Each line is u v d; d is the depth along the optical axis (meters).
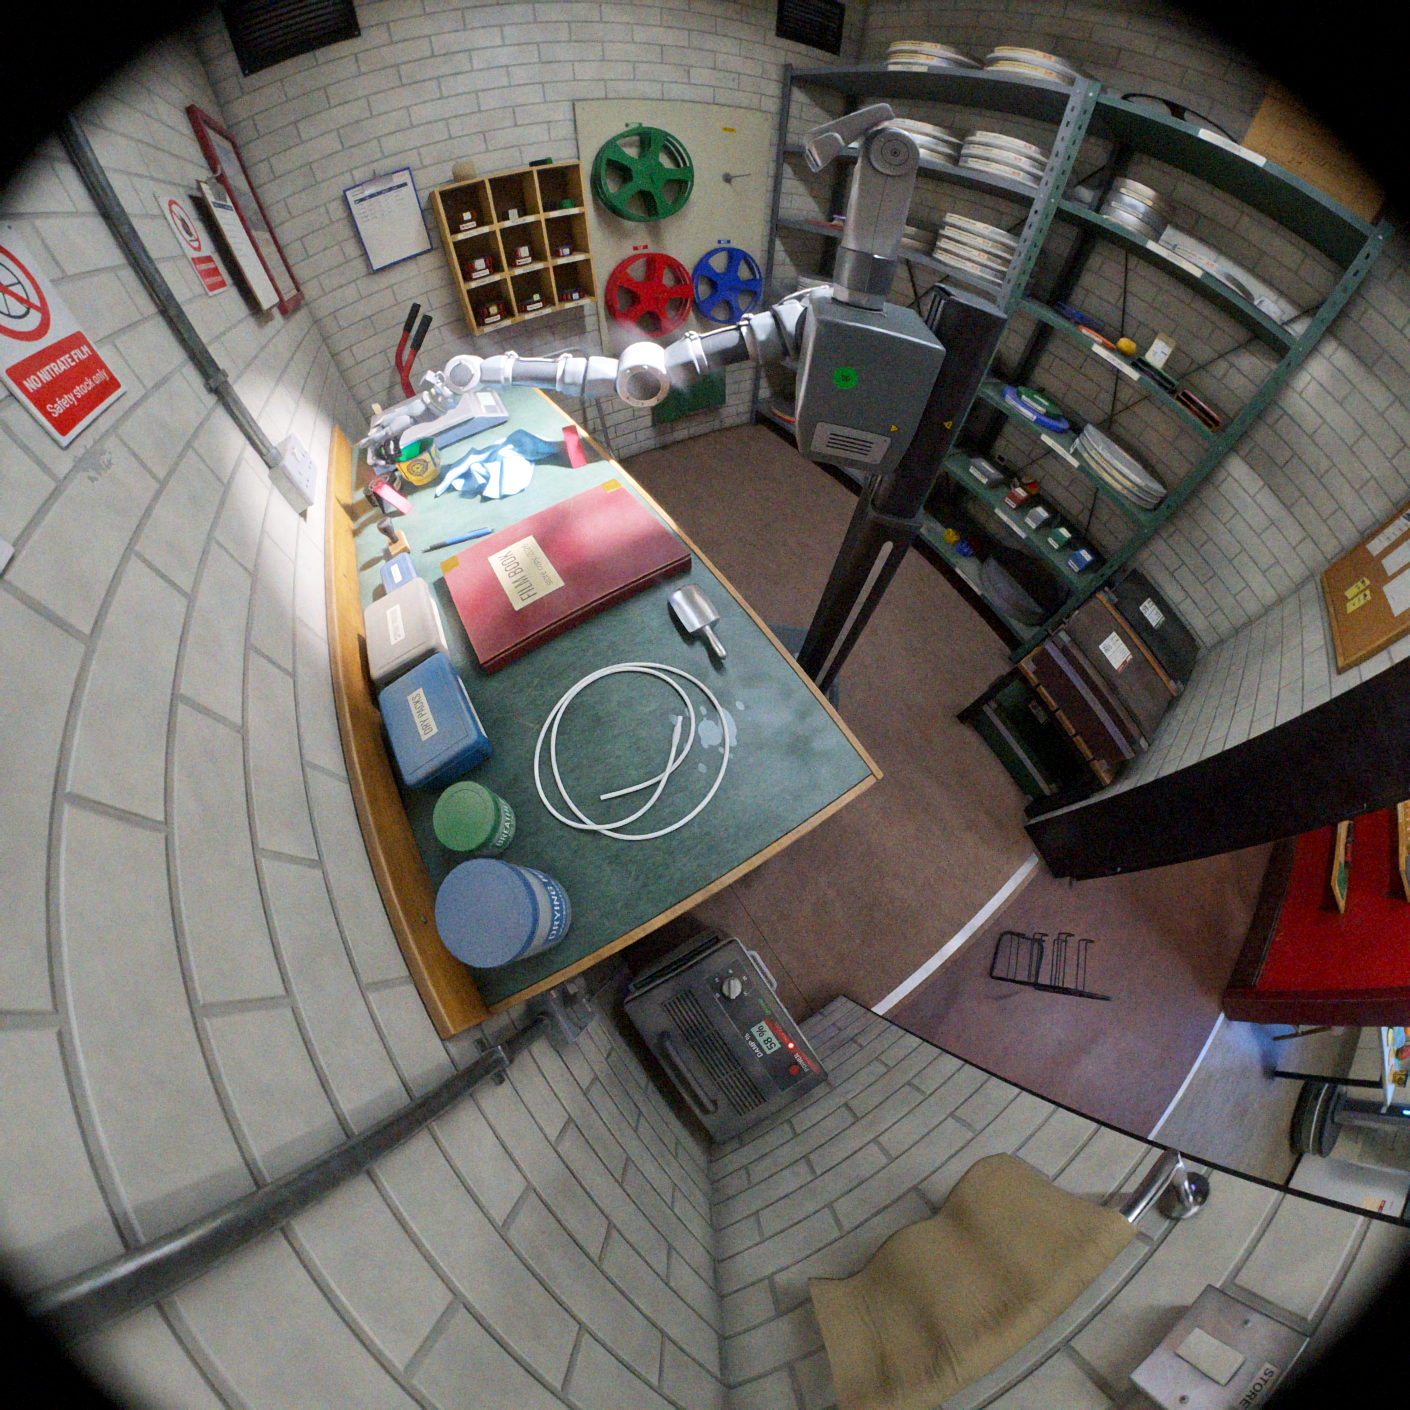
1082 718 0.987
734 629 0.549
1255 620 0.745
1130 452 0.853
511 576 0.552
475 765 0.475
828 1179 0.440
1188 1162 0.124
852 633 0.925
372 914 0.316
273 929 0.196
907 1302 0.152
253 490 0.340
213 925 0.149
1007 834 1.328
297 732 0.325
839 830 1.344
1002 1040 1.053
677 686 0.512
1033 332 0.934
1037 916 1.211
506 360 0.530
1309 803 0.364
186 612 0.204
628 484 0.667
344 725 0.409
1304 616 0.471
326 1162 0.111
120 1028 0.064
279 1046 0.148
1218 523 0.744
